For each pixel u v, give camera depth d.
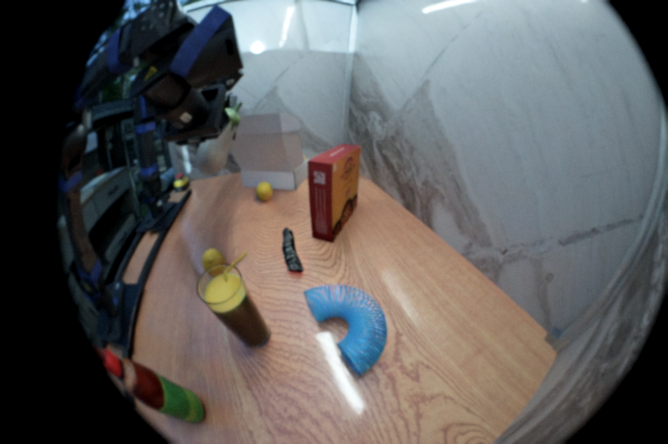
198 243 0.405
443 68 0.418
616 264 0.111
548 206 0.259
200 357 0.163
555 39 0.140
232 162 0.852
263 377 0.180
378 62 0.673
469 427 0.110
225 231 0.474
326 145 1.067
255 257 0.411
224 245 0.424
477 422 0.114
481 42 0.293
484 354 0.230
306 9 0.630
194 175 0.761
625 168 0.096
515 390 0.144
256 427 0.097
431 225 0.580
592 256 0.166
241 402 0.127
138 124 0.254
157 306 0.197
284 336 0.257
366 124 0.852
